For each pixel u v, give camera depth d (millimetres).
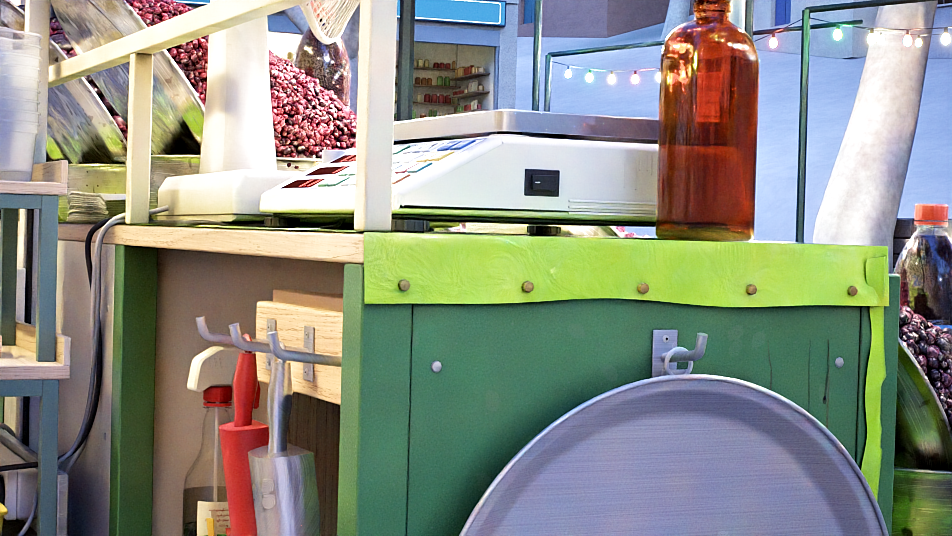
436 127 1498
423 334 1225
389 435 1214
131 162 1844
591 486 1268
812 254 1365
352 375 1216
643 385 1260
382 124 1216
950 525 1508
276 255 1376
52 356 1885
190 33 1643
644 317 1303
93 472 1968
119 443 1858
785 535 1345
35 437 2202
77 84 2353
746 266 1338
